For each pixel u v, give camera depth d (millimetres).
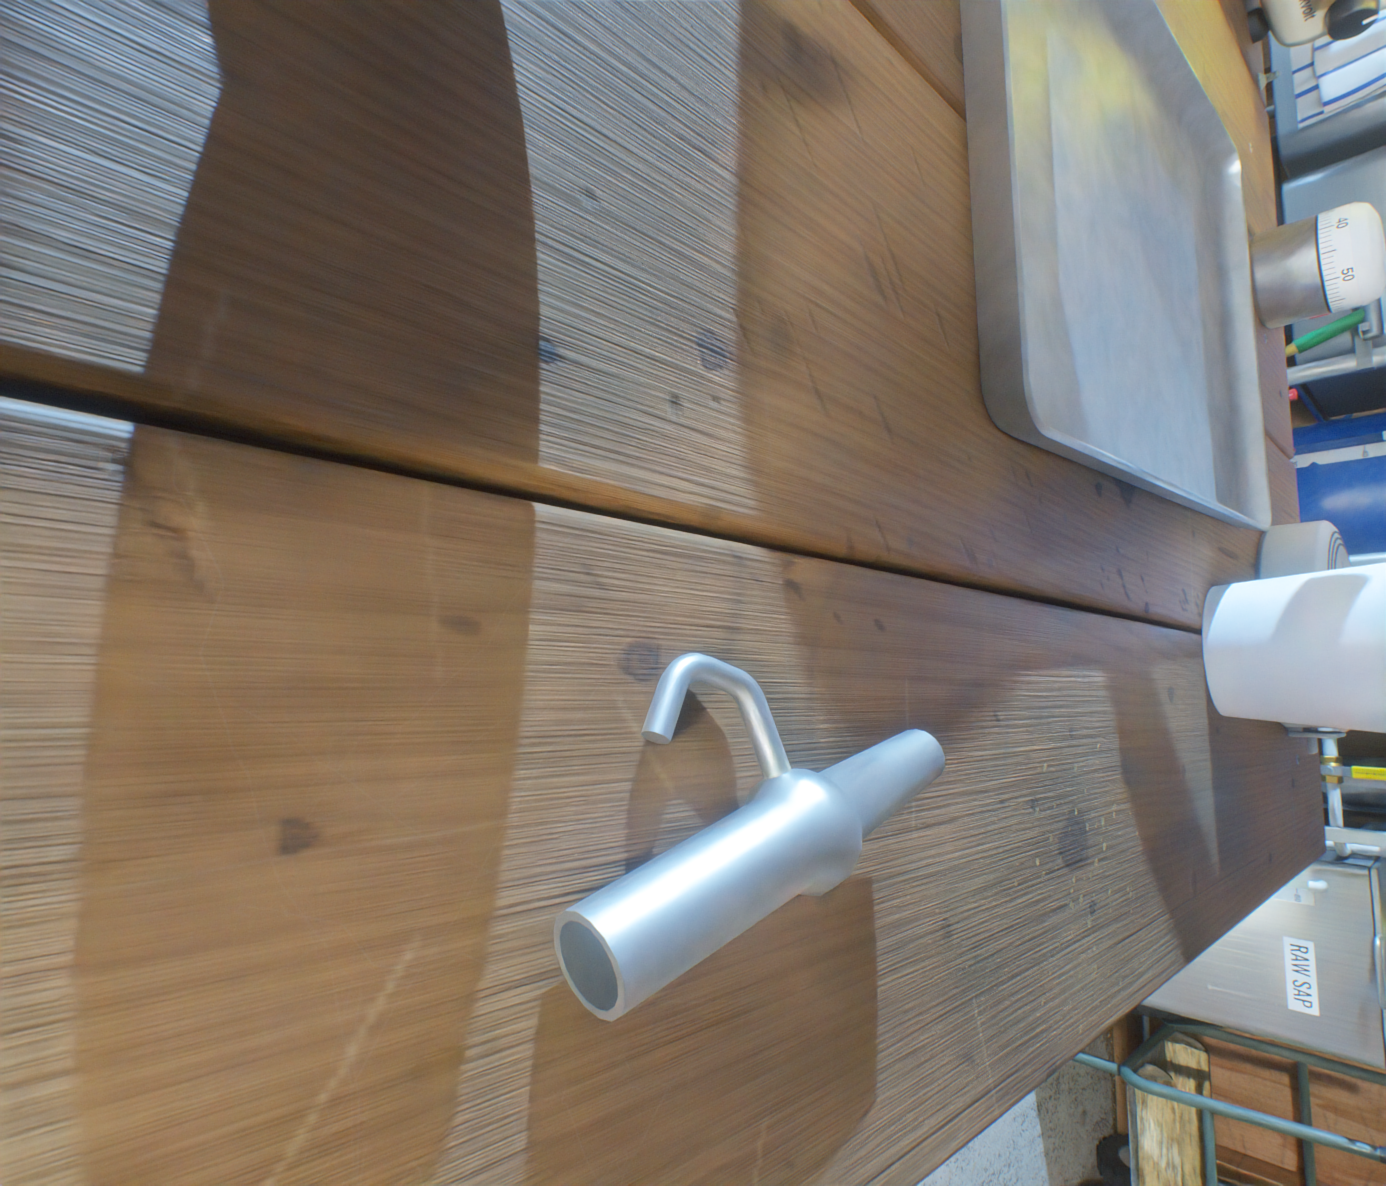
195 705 84
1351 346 1516
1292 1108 1985
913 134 206
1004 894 209
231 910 85
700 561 139
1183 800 323
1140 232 329
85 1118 75
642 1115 121
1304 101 1535
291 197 95
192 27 89
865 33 193
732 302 151
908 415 193
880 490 182
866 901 166
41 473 77
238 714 87
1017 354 207
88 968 76
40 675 76
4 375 78
